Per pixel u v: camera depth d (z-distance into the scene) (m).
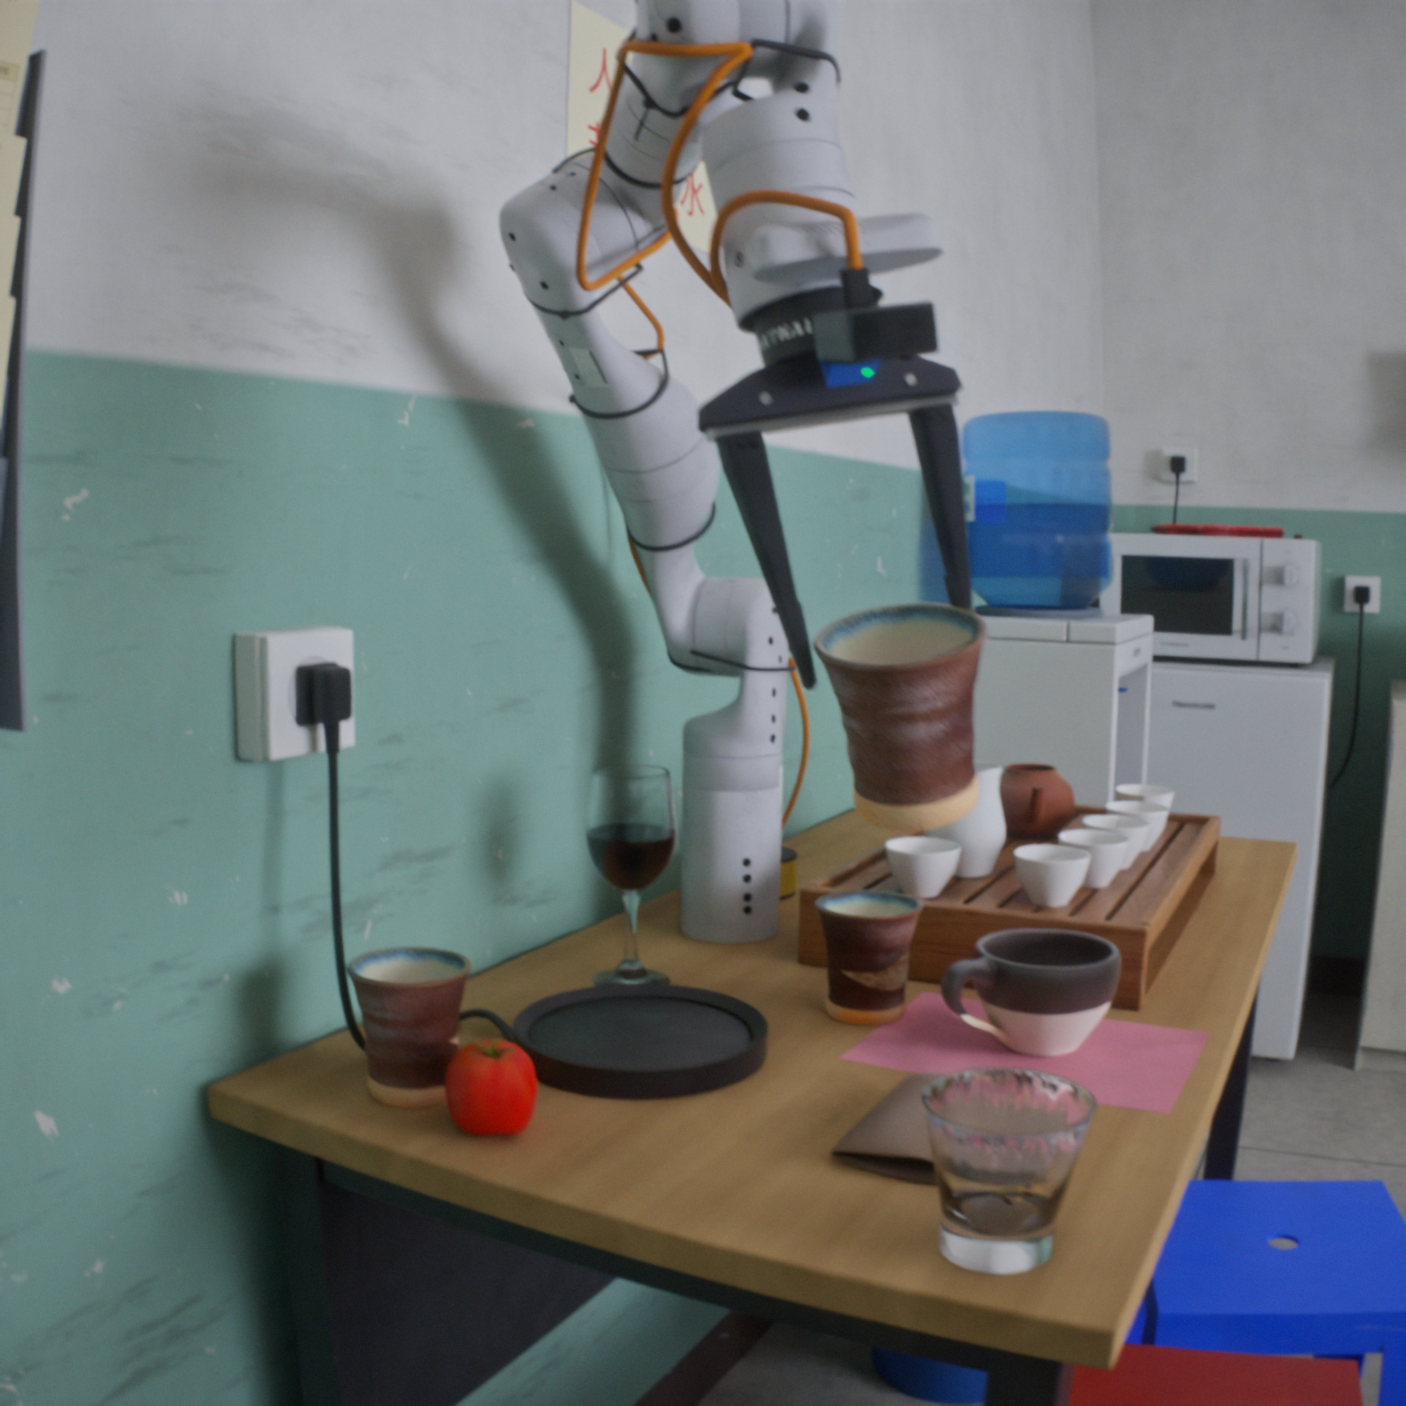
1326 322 2.978
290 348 0.908
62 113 0.715
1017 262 2.531
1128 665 1.940
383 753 1.026
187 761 0.852
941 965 1.100
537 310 0.979
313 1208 0.863
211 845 0.873
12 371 0.680
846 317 0.561
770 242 0.576
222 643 0.874
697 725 1.224
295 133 0.889
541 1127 0.820
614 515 1.298
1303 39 2.911
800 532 1.680
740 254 0.633
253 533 0.893
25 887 0.740
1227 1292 1.061
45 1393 0.736
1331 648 3.050
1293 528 3.070
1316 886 2.757
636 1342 1.429
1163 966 1.119
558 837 1.245
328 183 0.924
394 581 1.025
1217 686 2.614
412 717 1.054
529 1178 0.748
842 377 0.622
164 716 0.833
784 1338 1.738
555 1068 0.881
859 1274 0.641
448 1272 1.006
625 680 1.334
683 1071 0.869
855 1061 0.935
